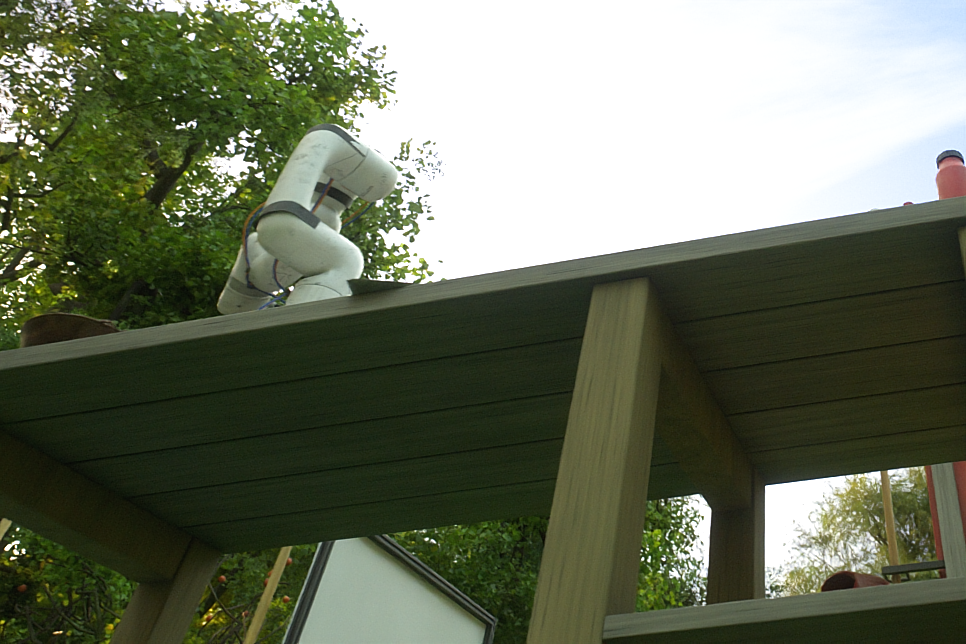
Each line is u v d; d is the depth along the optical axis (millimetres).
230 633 7068
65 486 1253
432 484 1342
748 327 1081
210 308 11177
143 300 11177
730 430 1242
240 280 1525
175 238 10896
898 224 962
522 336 1078
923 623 721
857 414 1238
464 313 1041
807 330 1090
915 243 979
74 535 1265
